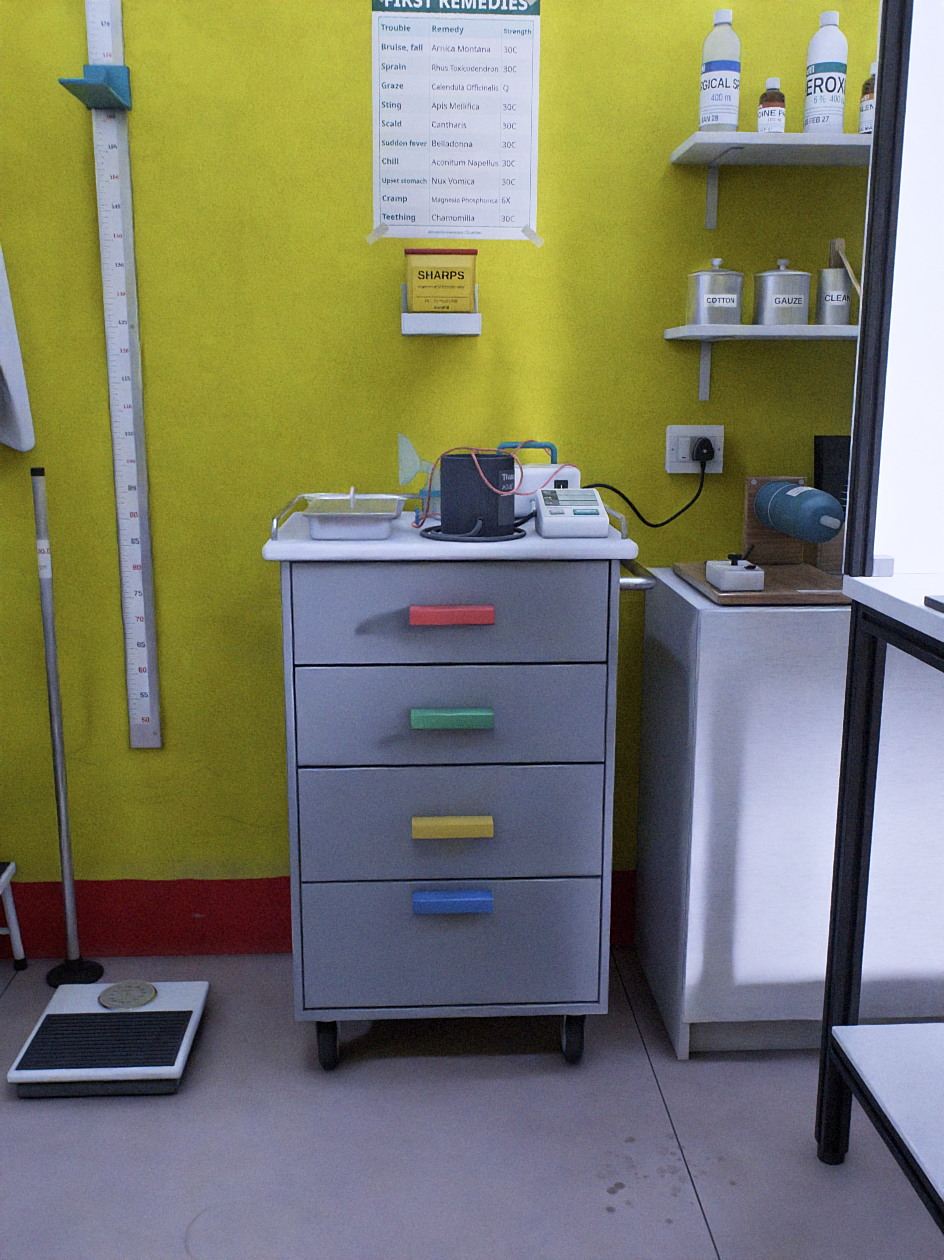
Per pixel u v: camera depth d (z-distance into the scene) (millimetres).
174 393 2221
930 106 1539
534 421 2266
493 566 1829
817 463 2297
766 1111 1936
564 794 1913
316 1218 1687
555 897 1949
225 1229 1664
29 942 2433
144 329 2194
